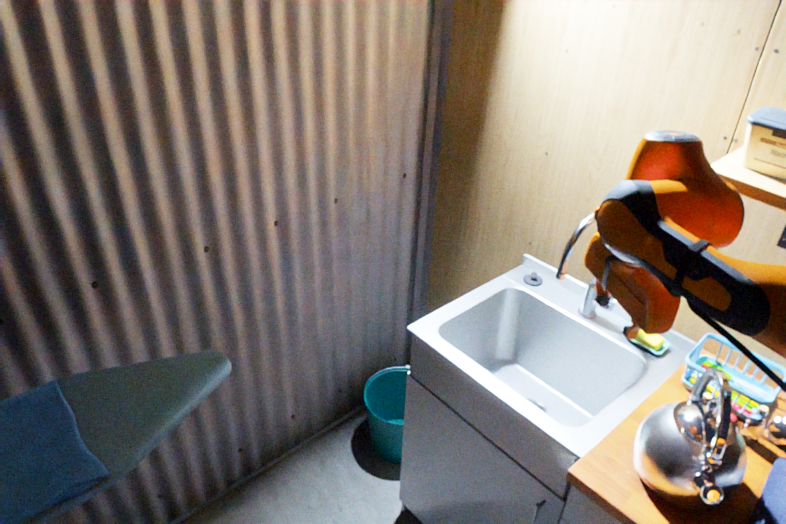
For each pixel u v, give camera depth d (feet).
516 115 5.664
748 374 4.732
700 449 3.524
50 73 3.877
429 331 5.261
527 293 5.823
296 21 4.909
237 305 5.923
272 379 6.787
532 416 4.455
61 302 4.695
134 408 4.418
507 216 6.202
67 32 3.870
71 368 4.962
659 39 4.392
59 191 4.294
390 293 7.497
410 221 7.088
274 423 7.178
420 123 6.441
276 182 5.551
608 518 3.985
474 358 6.011
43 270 4.453
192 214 5.075
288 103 5.267
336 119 5.696
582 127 5.163
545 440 4.419
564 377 5.781
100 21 3.980
